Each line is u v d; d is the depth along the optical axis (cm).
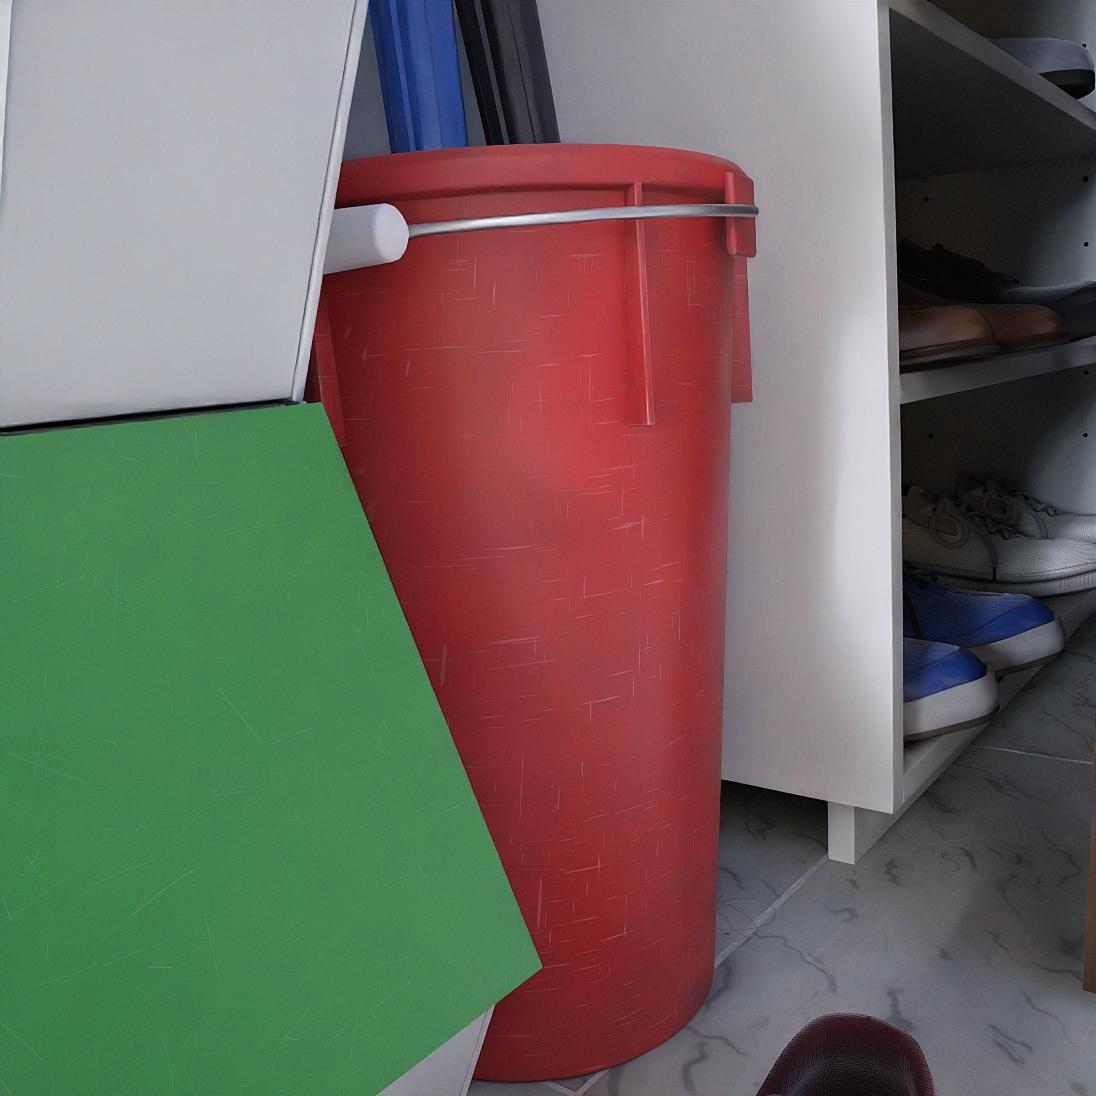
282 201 25.3
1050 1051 42.5
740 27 52.5
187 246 23.9
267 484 26.3
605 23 57.2
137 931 20.4
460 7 53.8
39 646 20.9
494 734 39.4
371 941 24.0
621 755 40.7
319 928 23.2
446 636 38.6
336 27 24.2
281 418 27.3
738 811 67.6
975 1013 45.4
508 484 37.1
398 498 37.7
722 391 42.4
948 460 117.8
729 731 60.7
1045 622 68.8
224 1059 20.7
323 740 25.0
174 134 22.4
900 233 116.4
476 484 37.1
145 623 22.7
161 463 24.4
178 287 24.2
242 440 26.2
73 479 22.7
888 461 52.1
